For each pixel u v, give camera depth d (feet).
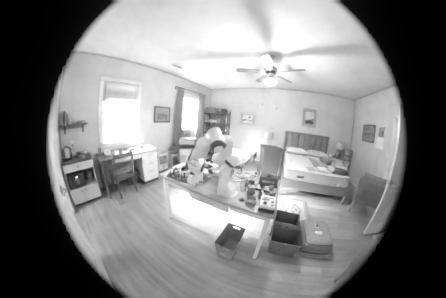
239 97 15.296
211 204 3.583
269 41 4.848
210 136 2.823
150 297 1.471
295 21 3.014
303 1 1.907
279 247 3.403
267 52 5.963
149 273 2.288
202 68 9.248
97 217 3.540
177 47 5.765
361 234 3.068
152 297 1.498
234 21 3.720
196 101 14.648
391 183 2.249
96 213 3.727
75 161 3.473
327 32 2.873
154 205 5.827
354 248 2.556
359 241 2.751
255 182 4.723
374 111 5.813
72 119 3.685
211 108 15.714
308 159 9.905
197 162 3.743
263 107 14.204
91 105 4.741
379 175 4.771
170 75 10.207
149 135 9.487
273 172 9.524
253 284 2.428
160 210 5.557
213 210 6.228
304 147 12.555
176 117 11.490
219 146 2.698
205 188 4.060
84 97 4.167
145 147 8.152
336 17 1.873
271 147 9.929
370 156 6.314
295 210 6.154
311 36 3.554
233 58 7.290
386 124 4.338
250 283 2.473
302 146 12.667
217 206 3.584
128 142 7.720
